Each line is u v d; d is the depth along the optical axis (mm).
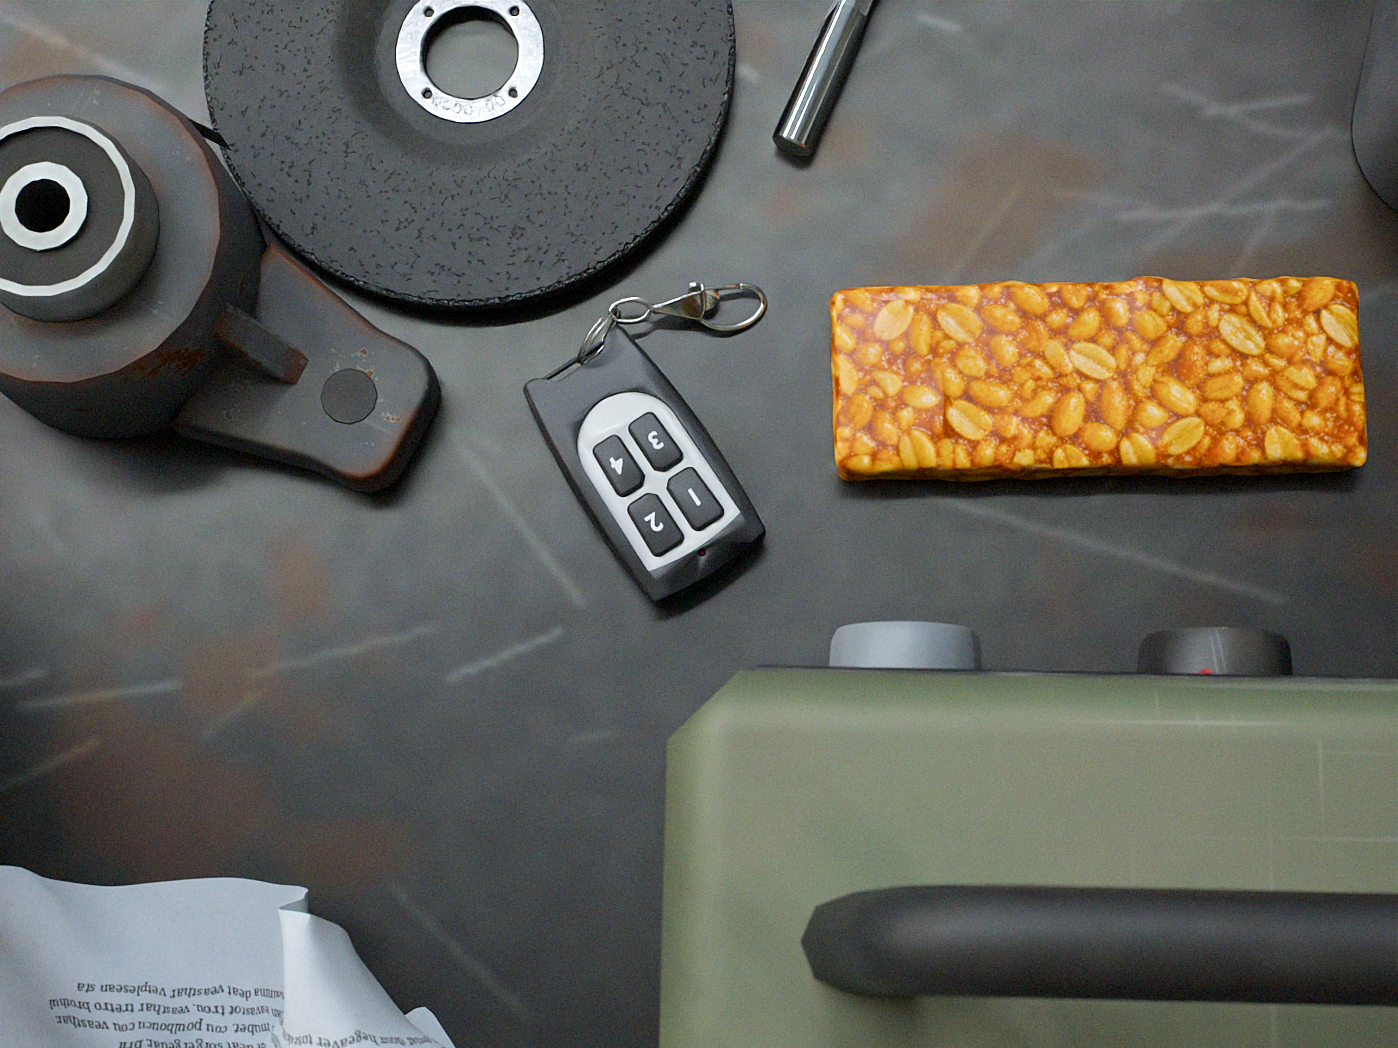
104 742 577
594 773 572
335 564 583
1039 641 575
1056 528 579
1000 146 596
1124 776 414
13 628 582
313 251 586
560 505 584
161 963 564
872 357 573
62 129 536
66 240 530
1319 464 569
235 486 587
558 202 586
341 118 592
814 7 604
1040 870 412
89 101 552
